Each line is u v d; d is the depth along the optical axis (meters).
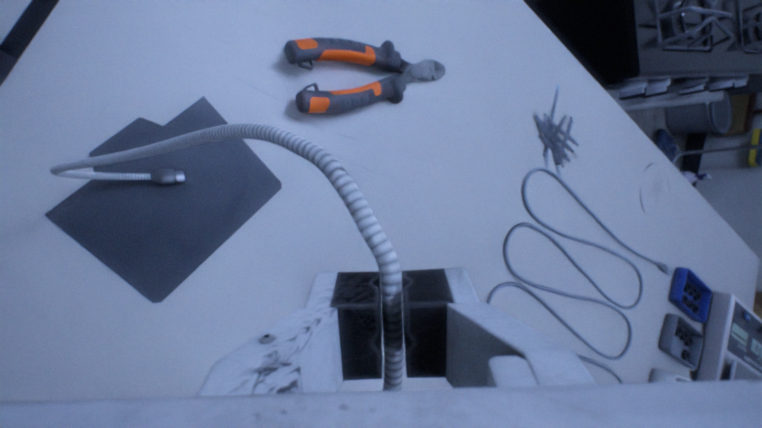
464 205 0.497
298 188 0.386
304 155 0.099
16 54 0.279
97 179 0.302
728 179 2.493
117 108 0.310
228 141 0.350
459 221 0.493
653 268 0.739
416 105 0.459
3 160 0.276
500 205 0.530
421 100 0.463
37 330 0.285
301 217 0.387
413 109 0.457
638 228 0.712
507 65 0.538
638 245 0.712
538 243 0.570
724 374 0.792
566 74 0.605
